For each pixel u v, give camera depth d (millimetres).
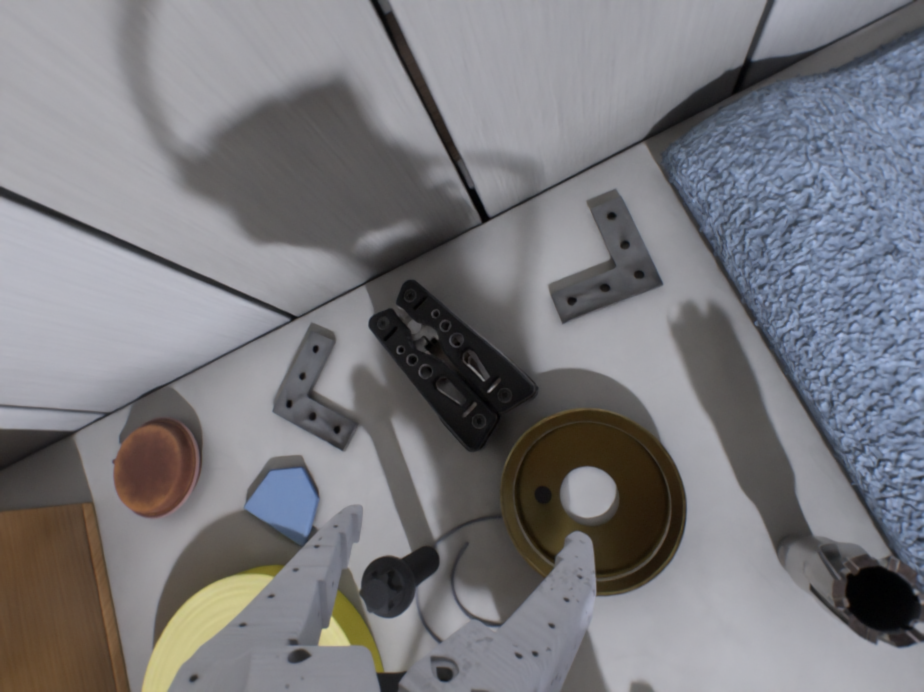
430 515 291
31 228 196
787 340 237
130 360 317
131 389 354
